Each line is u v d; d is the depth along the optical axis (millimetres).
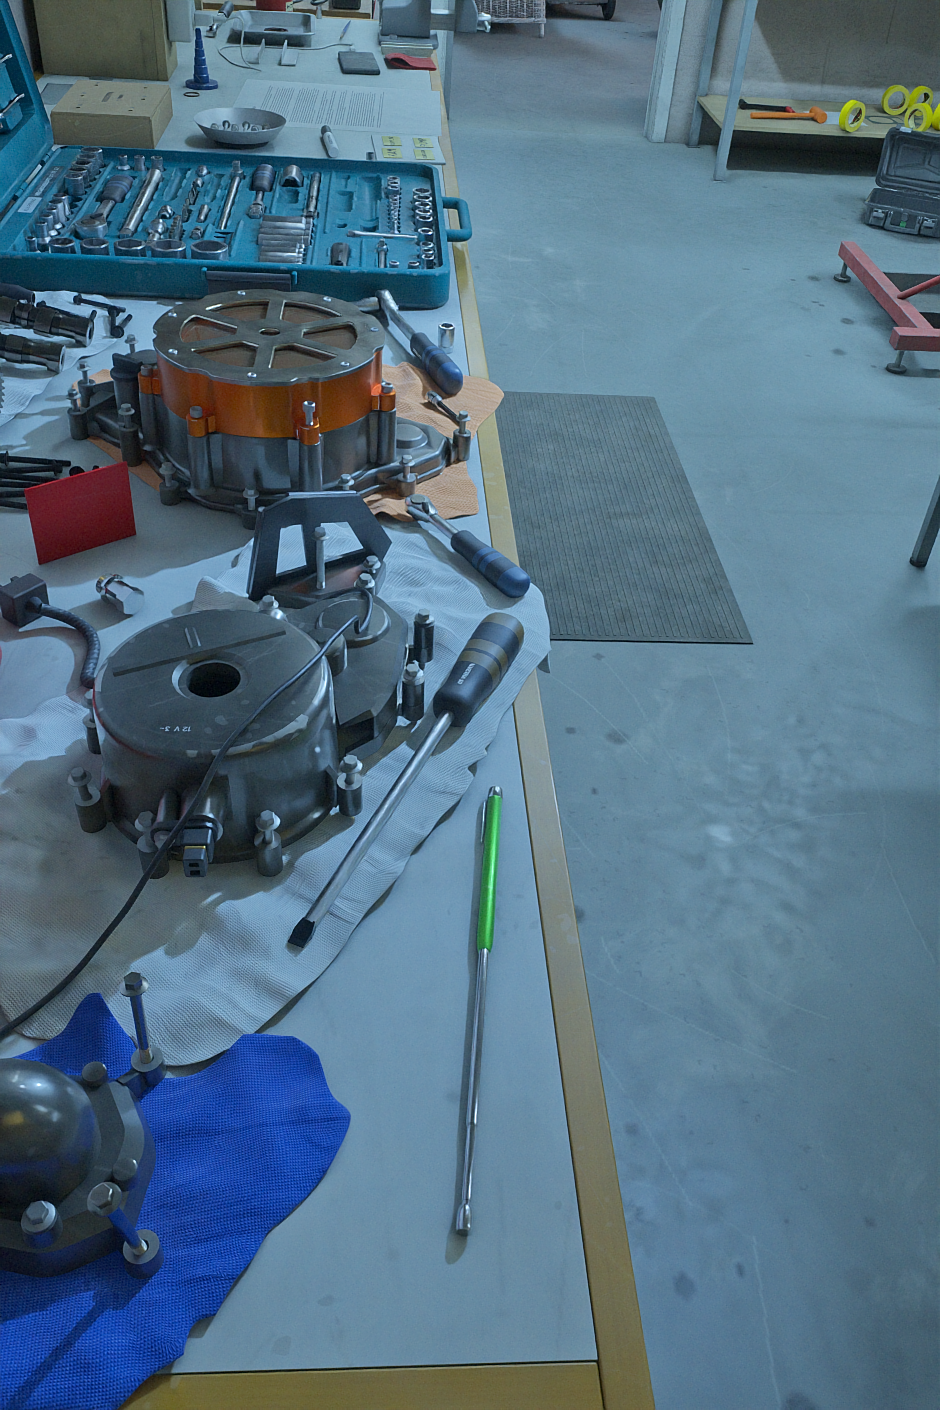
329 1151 571
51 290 1375
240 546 987
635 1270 1443
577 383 3430
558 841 746
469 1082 602
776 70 5430
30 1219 501
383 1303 520
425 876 716
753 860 1992
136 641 737
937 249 4606
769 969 1815
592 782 2116
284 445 991
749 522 2871
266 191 1637
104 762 714
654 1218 1495
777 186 5145
